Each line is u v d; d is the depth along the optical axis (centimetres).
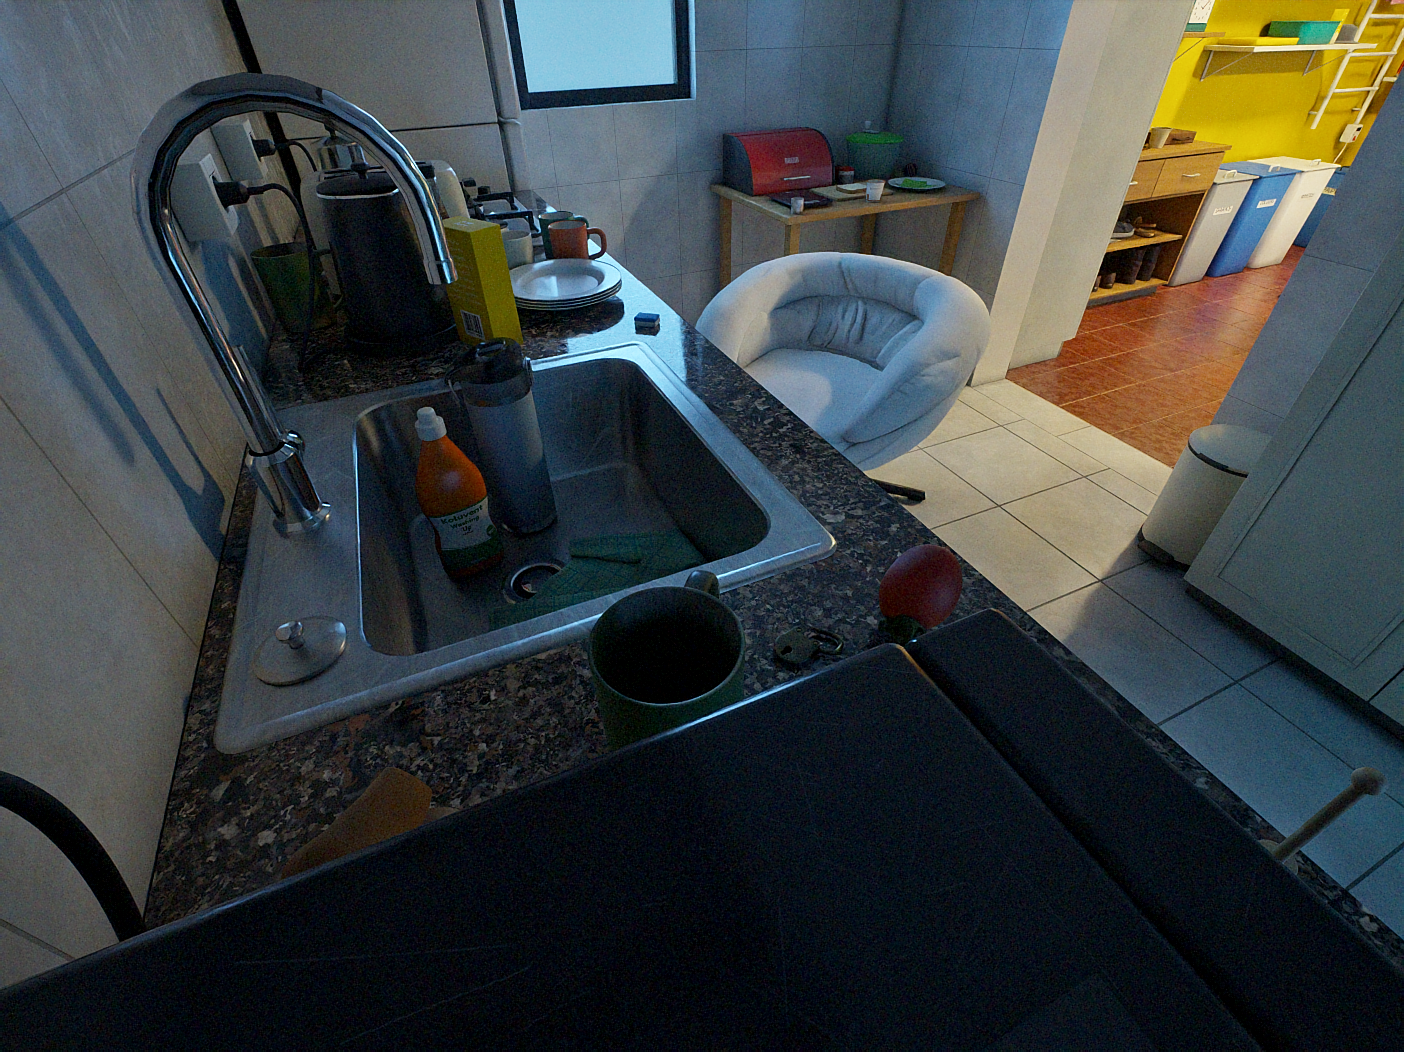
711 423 75.4
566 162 237.3
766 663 47.8
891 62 265.0
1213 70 336.8
